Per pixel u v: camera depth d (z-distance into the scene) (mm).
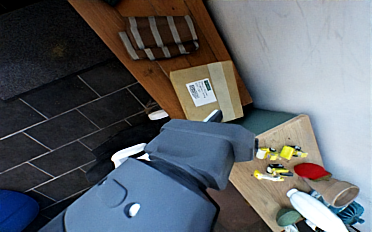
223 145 94
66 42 692
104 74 780
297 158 402
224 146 94
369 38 190
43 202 940
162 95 459
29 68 691
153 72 430
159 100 462
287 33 278
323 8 208
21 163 829
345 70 238
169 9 386
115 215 50
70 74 739
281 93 412
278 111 487
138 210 52
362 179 373
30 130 784
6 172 825
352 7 184
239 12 341
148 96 878
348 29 201
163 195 58
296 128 360
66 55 709
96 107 826
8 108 728
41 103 755
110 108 846
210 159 83
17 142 789
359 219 372
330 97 293
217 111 178
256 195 413
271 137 349
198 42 432
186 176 84
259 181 395
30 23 639
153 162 87
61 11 651
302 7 229
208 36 433
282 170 352
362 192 407
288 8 247
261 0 277
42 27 653
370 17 177
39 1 624
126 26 367
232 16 369
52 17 650
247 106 678
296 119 358
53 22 657
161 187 61
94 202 56
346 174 413
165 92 458
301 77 319
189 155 90
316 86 303
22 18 628
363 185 385
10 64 669
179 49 406
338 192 332
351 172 390
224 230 1547
